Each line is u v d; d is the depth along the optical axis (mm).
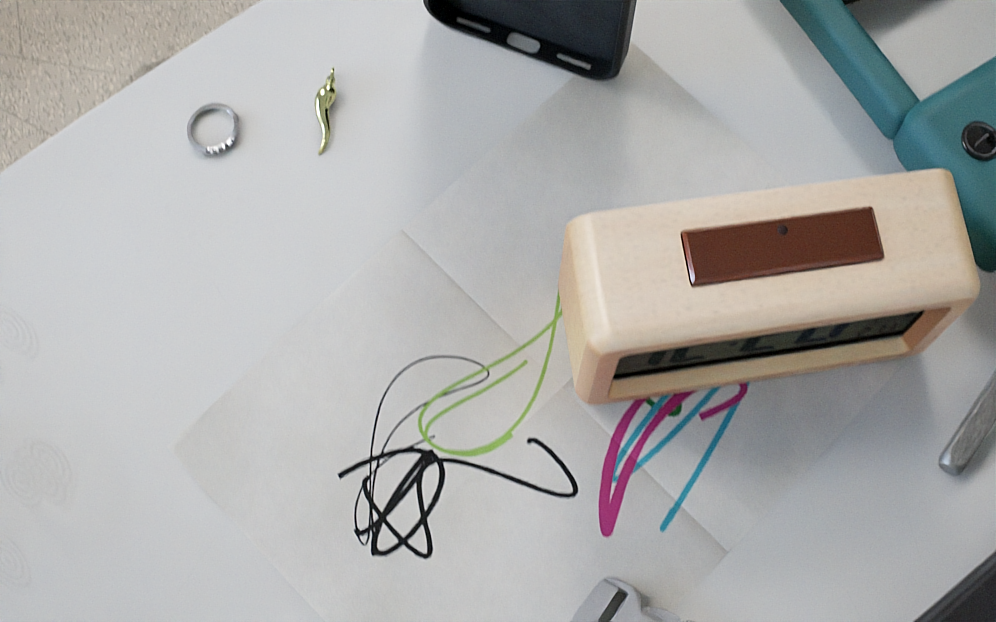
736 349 489
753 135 539
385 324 515
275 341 513
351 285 519
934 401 507
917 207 448
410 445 501
